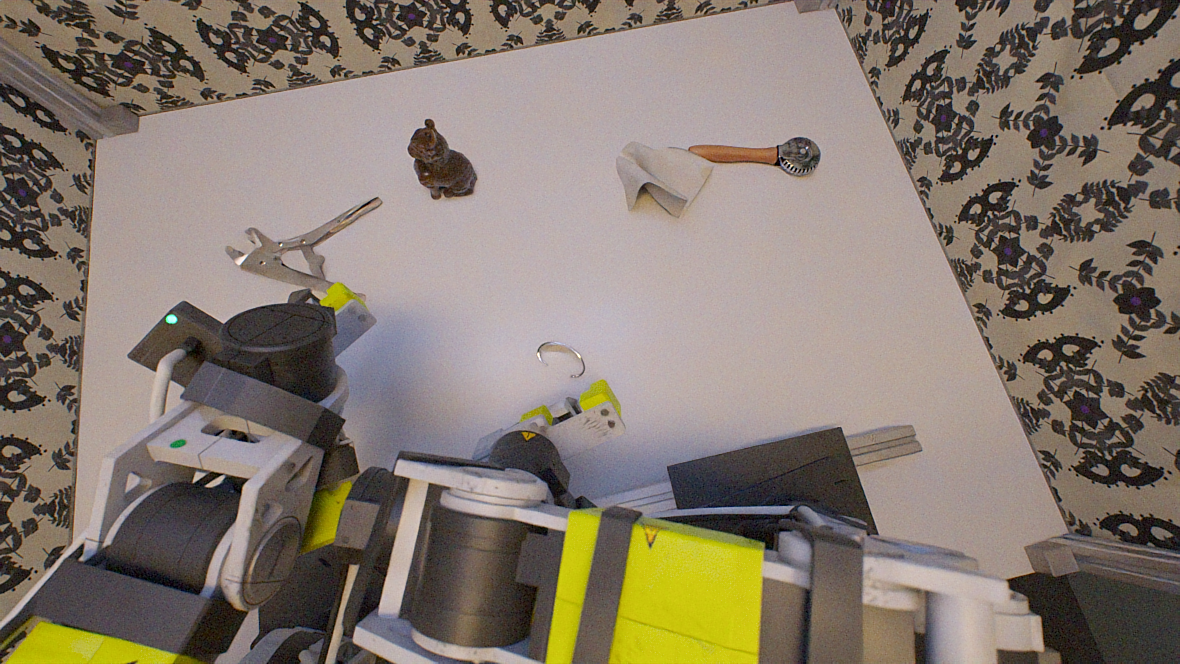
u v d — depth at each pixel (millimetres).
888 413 593
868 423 589
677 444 583
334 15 628
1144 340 446
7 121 581
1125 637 1002
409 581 243
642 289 636
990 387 601
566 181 678
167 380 278
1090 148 457
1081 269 486
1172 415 437
